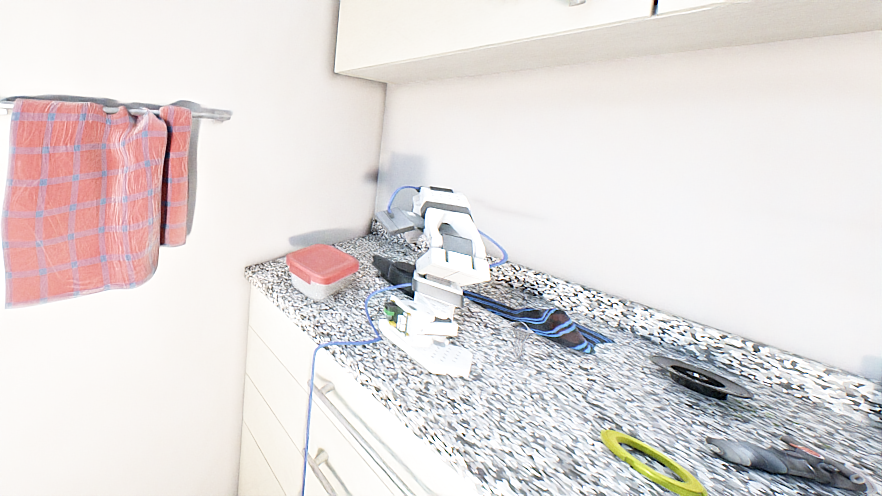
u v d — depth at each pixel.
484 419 0.302
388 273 0.581
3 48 0.376
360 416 0.385
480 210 0.624
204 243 0.559
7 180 0.339
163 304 0.527
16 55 0.384
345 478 0.405
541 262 0.542
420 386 0.339
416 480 0.322
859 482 0.243
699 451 0.279
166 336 0.536
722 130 0.392
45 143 0.349
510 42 0.405
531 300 0.526
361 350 0.391
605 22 0.326
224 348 0.608
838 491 0.251
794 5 0.267
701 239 0.404
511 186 0.580
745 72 0.379
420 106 0.735
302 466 0.480
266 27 0.585
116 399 0.498
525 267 0.554
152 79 0.478
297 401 0.493
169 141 0.440
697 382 0.335
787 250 0.356
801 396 0.340
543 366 0.375
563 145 0.519
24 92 0.392
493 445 0.277
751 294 0.374
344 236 0.780
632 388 0.347
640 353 0.405
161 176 0.407
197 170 0.536
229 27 0.542
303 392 0.480
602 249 0.480
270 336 0.562
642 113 0.447
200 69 0.520
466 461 0.265
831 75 0.336
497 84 0.601
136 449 0.526
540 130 0.545
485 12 0.422
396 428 0.343
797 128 0.351
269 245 0.645
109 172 0.406
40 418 0.440
